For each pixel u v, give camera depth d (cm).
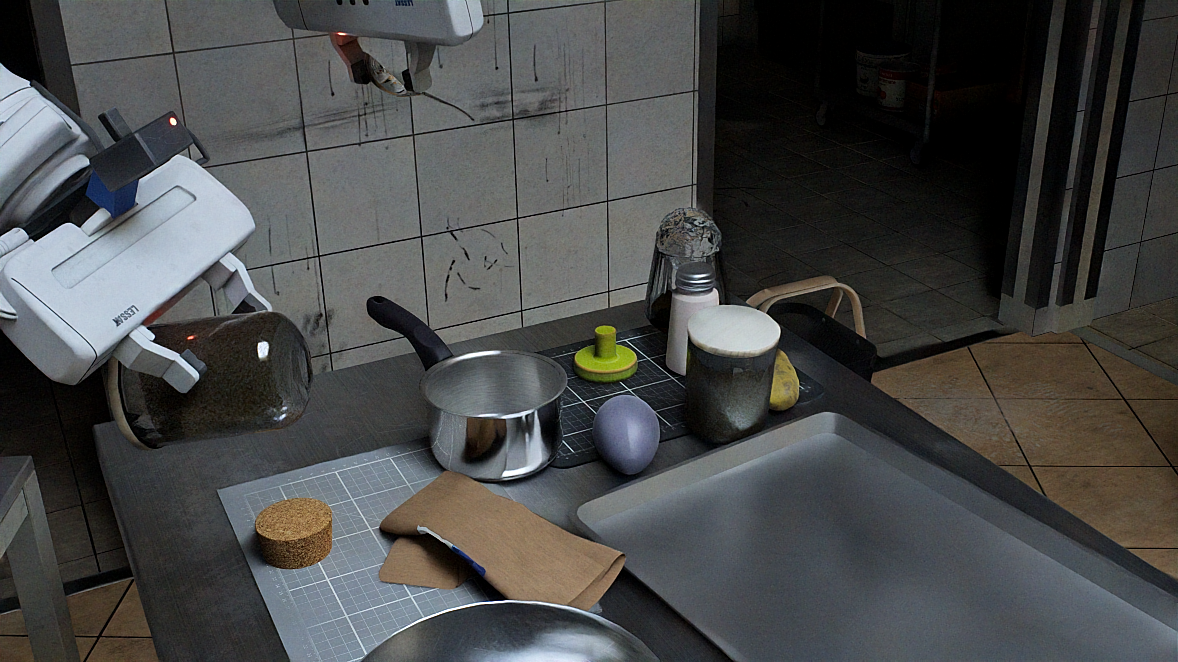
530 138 244.3
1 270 71.5
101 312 72.9
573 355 131.4
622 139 253.7
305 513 100.4
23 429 299.8
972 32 493.2
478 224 246.2
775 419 119.0
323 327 239.5
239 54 213.5
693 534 102.0
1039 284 326.5
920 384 310.6
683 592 95.2
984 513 102.9
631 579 97.1
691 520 103.8
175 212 82.6
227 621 93.5
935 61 436.7
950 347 328.0
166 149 74.1
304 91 220.9
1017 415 295.8
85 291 73.1
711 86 258.3
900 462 109.9
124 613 235.6
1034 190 321.4
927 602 93.5
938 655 88.2
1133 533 252.2
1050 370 315.8
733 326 111.7
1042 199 319.5
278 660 89.5
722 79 581.1
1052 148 313.0
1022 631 90.3
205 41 210.2
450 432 107.8
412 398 124.2
